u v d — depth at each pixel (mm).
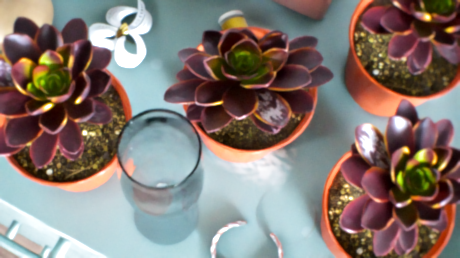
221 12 704
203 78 530
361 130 496
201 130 582
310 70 519
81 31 550
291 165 666
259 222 653
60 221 649
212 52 546
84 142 578
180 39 696
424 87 596
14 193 655
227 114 520
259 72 527
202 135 573
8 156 567
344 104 682
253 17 703
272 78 501
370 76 598
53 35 530
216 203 656
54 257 715
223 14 703
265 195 659
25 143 505
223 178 662
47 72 522
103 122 542
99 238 646
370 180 493
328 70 532
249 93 524
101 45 683
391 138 507
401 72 599
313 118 678
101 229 648
